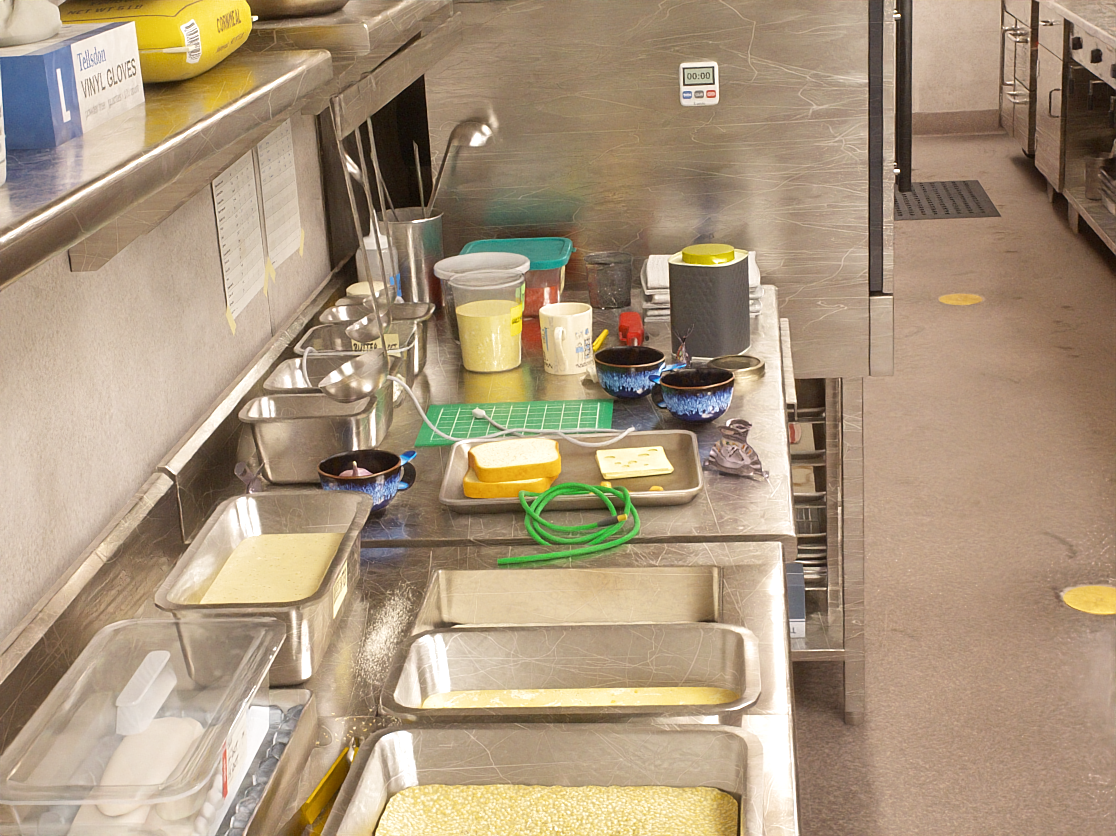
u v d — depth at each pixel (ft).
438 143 10.835
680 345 9.362
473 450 7.711
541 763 4.894
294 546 6.668
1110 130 24.438
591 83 10.639
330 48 6.639
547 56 10.615
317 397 7.946
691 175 10.750
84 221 4.016
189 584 6.128
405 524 7.313
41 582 6.253
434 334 10.081
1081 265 23.065
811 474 12.660
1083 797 10.801
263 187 9.183
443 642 5.506
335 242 10.747
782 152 10.657
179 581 6.035
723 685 5.455
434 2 8.028
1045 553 14.319
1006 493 15.607
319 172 10.432
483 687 5.530
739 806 4.785
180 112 5.082
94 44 4.919
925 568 14.165
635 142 10.721
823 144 10.620
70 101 4.710
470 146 10.822
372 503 6.630
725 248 9.321
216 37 5.815
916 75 32.438
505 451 7.671
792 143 10.636
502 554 6.951
